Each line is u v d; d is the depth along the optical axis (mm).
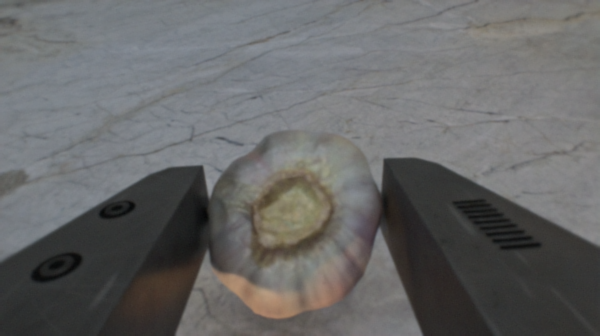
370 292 181
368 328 169
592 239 201
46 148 268
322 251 90
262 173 96
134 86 329
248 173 97
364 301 178
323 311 175
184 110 300
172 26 424
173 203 85
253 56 366
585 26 400
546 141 262
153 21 435
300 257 88
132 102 310
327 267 90
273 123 284
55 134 280
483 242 66
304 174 93
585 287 55
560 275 57
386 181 103
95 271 63
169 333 76
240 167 99
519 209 76
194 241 95
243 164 100
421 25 411
